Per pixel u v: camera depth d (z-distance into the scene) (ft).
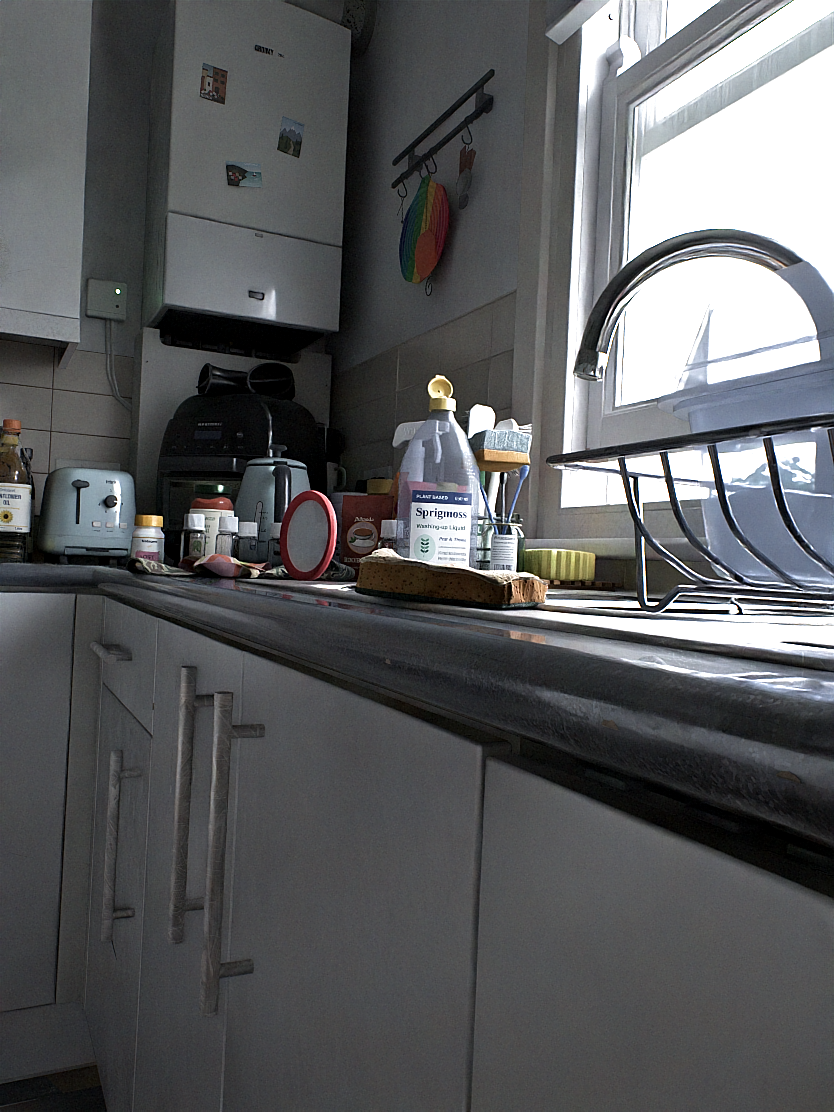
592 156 4.681
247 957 2.333
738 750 0.795
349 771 1.770
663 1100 0.954
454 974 1.362
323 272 6.844
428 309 6.153
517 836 1.224
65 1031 5.395
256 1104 2.207
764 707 0.785
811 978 0.796
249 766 2.396
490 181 5.462
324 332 6.993
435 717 1.532
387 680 1.500
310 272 6.799
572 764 1.336
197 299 6.439
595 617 1.708
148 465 6.927
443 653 1.303
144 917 3.641
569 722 1.024
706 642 1.141
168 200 6.352
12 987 5.117
